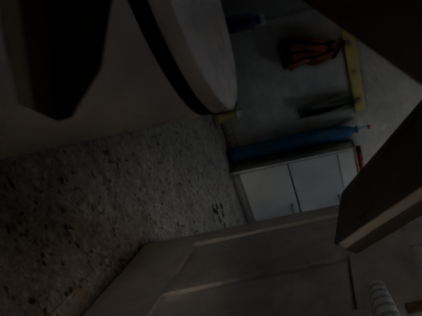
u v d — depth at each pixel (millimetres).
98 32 84
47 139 659
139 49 542
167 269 1442
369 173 115
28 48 71
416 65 52
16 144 655
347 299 1074
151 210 1857
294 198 3412
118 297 1318
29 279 1096
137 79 575
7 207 1073
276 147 3325
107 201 1528
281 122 3368
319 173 3323
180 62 564
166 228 1969
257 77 3189
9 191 1090
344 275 1190
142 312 1197
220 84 642
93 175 1475
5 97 567
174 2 515
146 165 1897
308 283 1189
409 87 3309
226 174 3196
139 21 520
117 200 1595
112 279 1460
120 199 1619
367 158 3570
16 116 595
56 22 67
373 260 1206
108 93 587
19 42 70
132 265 1540
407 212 98
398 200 95
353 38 3091
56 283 1190
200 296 1247
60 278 1210
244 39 3056
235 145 3420
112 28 521
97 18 80
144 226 1763
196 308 1186
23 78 78
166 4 511
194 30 558
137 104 615
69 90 81
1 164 1082
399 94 3330
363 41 50
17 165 1135
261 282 1251
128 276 1454
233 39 3051
